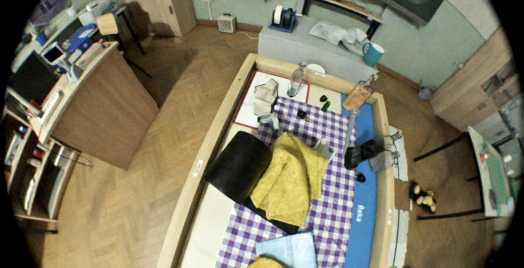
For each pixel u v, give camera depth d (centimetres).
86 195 86.2
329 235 38.5
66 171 82.9
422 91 167.6
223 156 35.6
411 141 136.4
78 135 56.0
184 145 117.2
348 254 35.9
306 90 62.0
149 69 154.9
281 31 71.5
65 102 43.4
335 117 57.1
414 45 132.2
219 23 182.1
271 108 55.5
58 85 48.5
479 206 97.1
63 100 43.8
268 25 73.7
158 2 136.2
